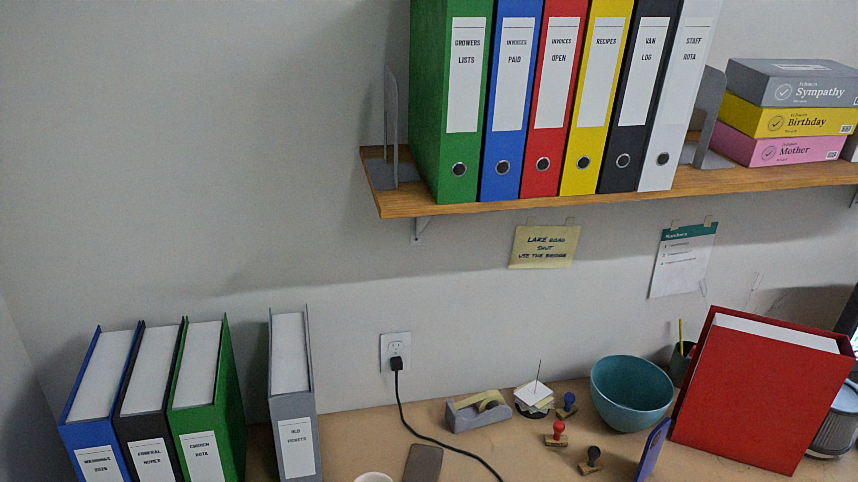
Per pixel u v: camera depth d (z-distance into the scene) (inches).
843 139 40.94
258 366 49.27
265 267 44.49
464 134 31.63
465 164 32.58
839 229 56.27
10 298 41.24
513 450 50.65
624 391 55.51
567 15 29.55
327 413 53.52
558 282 51.83
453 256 47.84
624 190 35.76
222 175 40.03
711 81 37.54
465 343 53.16
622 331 56.95
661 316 57.07
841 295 61.53
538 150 33.21
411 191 34.96
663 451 51.11
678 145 34.82
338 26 36.71
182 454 37.89
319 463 41.21
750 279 57.14
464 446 50.84
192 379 38.91
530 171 33.81
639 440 52.07
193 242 42.12
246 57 36.46
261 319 46.87
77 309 42.83
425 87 34.01
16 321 42.26
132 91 36.02
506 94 30.87
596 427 53.20
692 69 32.37
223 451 38.56
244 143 39.22
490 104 30.98
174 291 43.83
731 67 41.16
